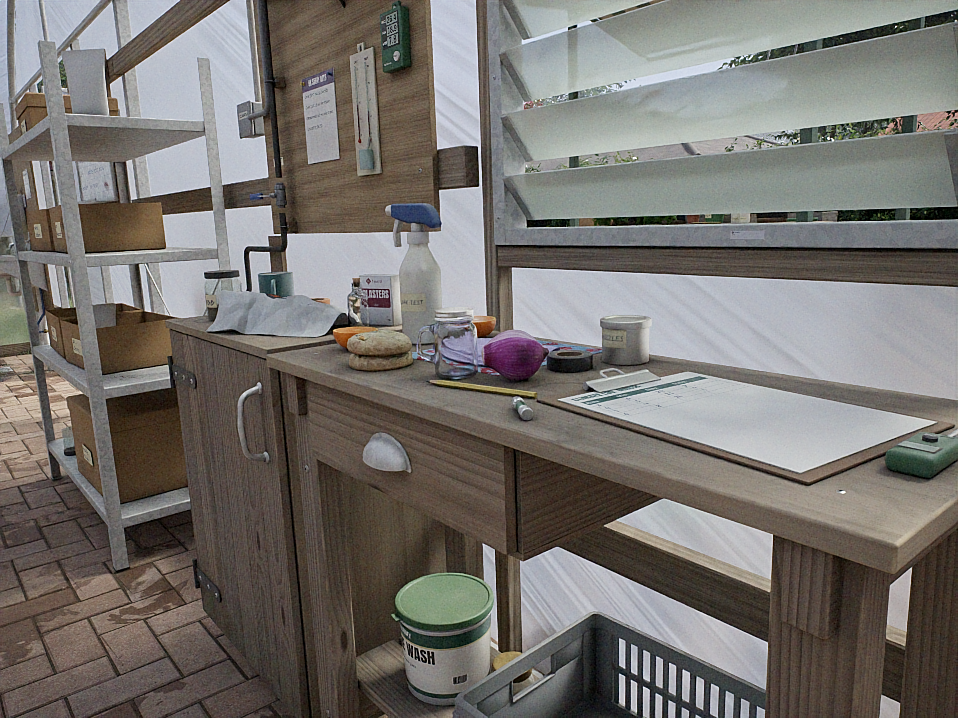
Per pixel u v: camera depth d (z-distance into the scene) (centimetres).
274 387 122.0
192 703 153.1
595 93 4905.0
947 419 67.2
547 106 118.0
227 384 137.8
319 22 162.5
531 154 130.1
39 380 289.3
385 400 87.4
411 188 144.3
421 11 133.3
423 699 117.2
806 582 49.2
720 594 102.6
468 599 119.4
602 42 109.9
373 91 148.6
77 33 347.8
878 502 49.2
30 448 339.5
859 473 54.6
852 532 45.0
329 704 122.8
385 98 146.7
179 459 233.0
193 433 160.2
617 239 111.5
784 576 50.4
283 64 179.1
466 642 114.3
